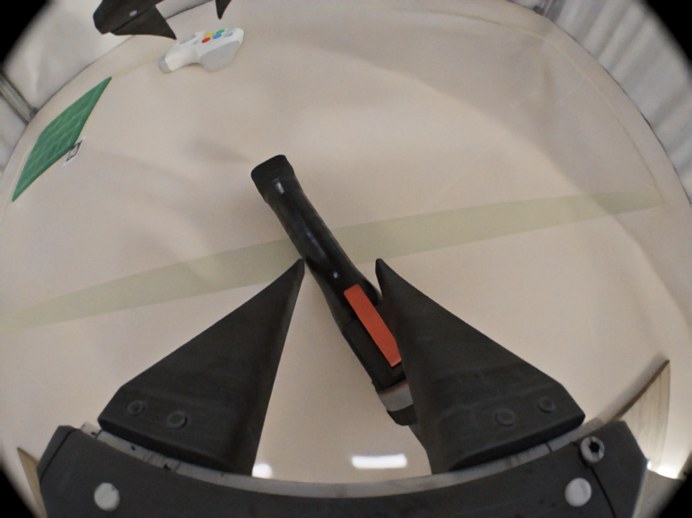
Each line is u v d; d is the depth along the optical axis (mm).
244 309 90
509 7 396
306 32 273
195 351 64
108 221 189
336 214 187
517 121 223
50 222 193
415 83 234
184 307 167
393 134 209
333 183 194
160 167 204
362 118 215
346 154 202
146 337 160
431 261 177
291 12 304
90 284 171
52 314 160
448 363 62
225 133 213
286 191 160
